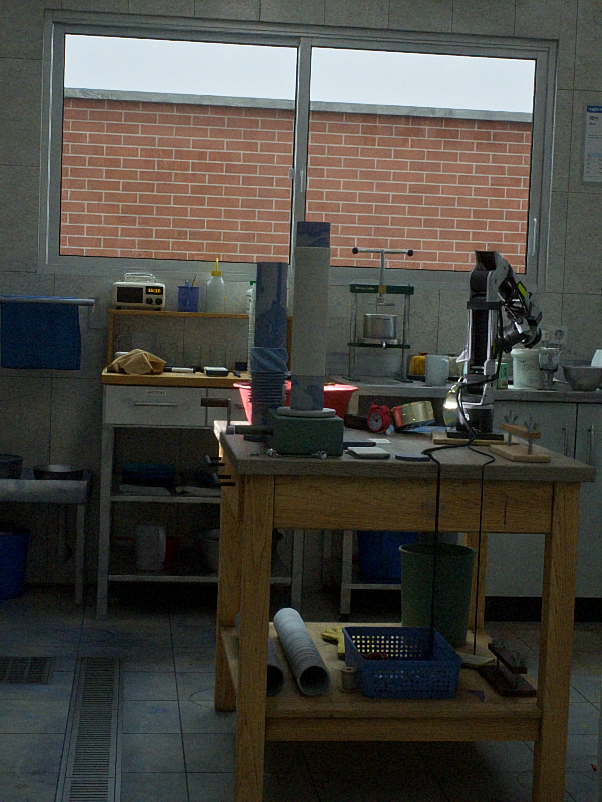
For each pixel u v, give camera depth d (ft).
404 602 12.398
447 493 10.308
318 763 11.518
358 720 10.388
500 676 11.216
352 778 11.189
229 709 12.856
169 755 11.573
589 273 18.548
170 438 18.079
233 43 18.043
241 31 17.888
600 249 18.540
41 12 17.498
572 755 11.969
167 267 18.148
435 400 17.981
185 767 11.309
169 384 16.010
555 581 10.419
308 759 11.607
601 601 17.060
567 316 18.558
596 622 17.061
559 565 10.413
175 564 16.945
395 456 10.333
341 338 18.235
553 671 10.469
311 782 11.058
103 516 16.093
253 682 10.215
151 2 17.642
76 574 16.958
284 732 10.330
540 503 10.395
